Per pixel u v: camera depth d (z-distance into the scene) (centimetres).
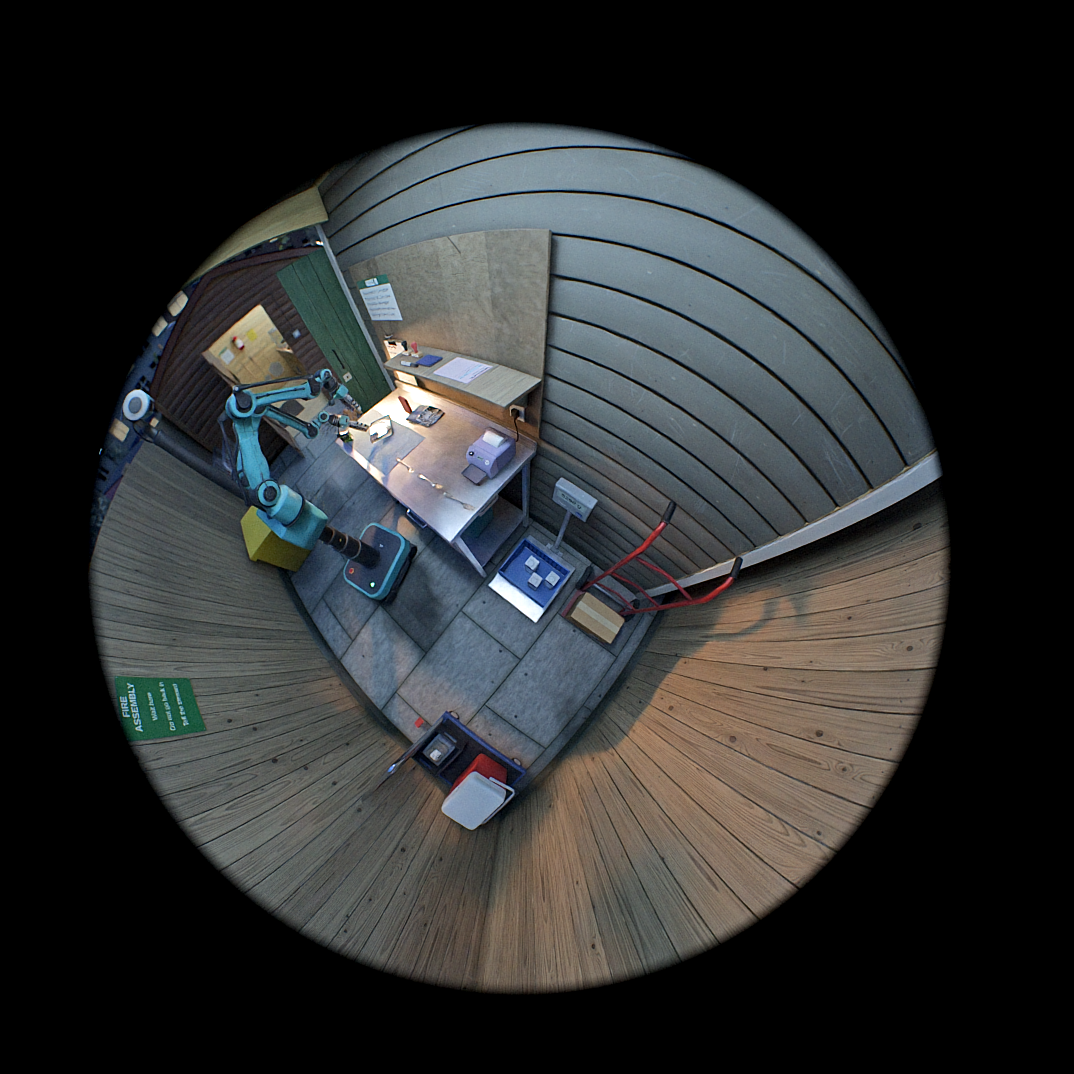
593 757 105.0
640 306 33.6
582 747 122.7
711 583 118.0
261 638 101.2
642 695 112.9
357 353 113.0
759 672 52.6
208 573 83.1
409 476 105.3
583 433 85.1
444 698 155.3
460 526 96.4
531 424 95.1
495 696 155.8
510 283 41.5
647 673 124.9
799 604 49.0
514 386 69.1
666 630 138.0
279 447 240.9
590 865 42.5
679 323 31.5
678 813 39.9
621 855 39.4
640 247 20.5
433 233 31.4
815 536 38.4
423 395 121.7
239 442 42.4
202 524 95.2
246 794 27.4
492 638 168.5
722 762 42.3
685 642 109.5
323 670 135.5
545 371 69.5
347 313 84.1
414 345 74.1
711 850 21.3
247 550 143.2
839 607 31.5
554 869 49.3
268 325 200.3
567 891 35.5
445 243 33.1
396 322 75.6
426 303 59.4
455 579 182.0
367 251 39.8
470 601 176.8
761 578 76.5
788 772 21.4
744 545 66.3
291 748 64.6
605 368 56.1
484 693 156.5
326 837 38.5
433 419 115.3
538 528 192.7
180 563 60.1
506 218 23.9
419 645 167.2
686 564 102.2
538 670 160.9
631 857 36.3
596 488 108.5
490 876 61.4
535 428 95.8
